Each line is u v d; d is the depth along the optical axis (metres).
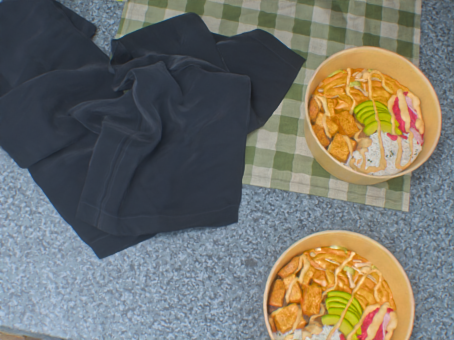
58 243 0.779
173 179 0.800
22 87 0.788
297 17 0.898
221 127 0.821
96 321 0.757
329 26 0.899
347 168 0.776
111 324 0.758
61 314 0.755
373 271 0.778
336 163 0.787
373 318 0.756
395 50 0.898
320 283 0.768
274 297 0.749
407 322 0.738
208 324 0.769
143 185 0.796
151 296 0.772
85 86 0.823
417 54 0.900
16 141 0.791
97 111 0.802
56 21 0.840
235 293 0.782
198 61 0.818
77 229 0.784
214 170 0.821
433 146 0.795
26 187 0.795
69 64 0.839
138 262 0.782
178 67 0.807
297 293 0.755
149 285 0.775
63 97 0.819
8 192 0.791
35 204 0.790
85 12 0.871
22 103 0.787
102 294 0.767
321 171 0.837
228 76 0.812
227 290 0.783
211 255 0.793
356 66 0.855
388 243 0.819
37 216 0.786
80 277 0.770
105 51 0.857
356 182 0.825
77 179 0.801
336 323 0.748
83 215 0.785
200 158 0.818
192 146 0.802
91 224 0.784
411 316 0.733
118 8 0.877
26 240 0.776
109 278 0.773
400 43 0.903
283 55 0.872
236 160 0.827
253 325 0.773
